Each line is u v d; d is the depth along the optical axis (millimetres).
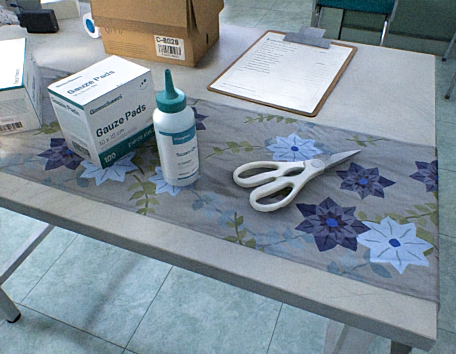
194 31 787
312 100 721
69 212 524
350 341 535
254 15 3057
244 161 599
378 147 625
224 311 1228
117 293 1275
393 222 509
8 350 1139
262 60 842
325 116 692
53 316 1217
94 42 919
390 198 541
